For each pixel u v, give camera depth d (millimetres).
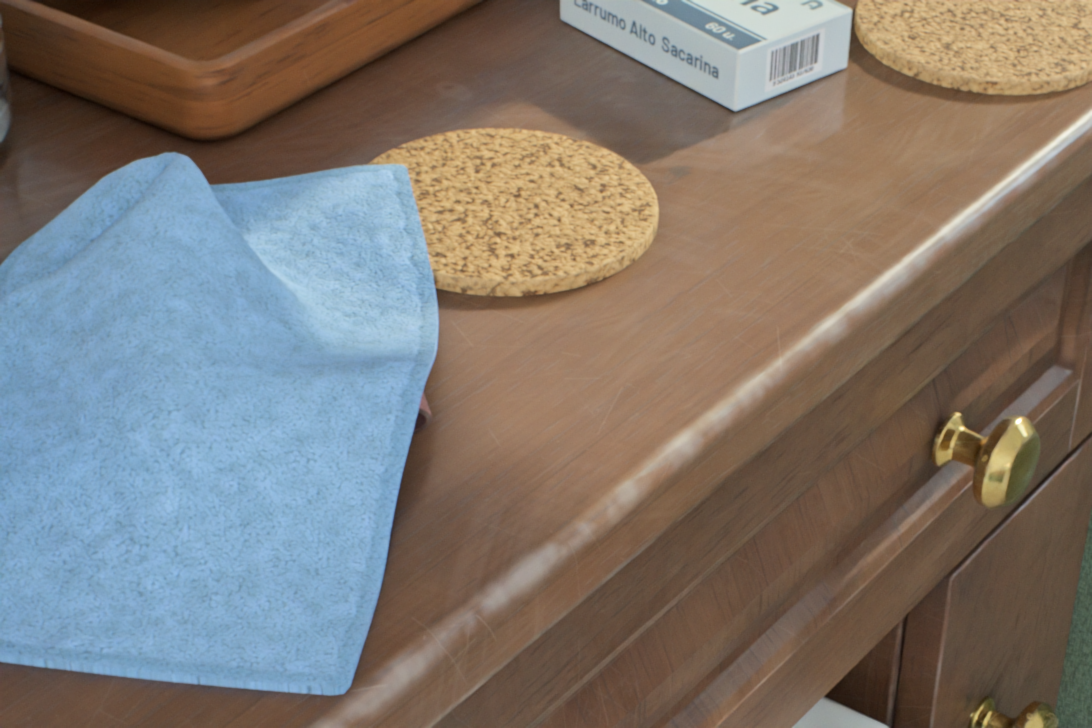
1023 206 800
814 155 794
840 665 853
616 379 683
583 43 848
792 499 766
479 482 641
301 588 595
